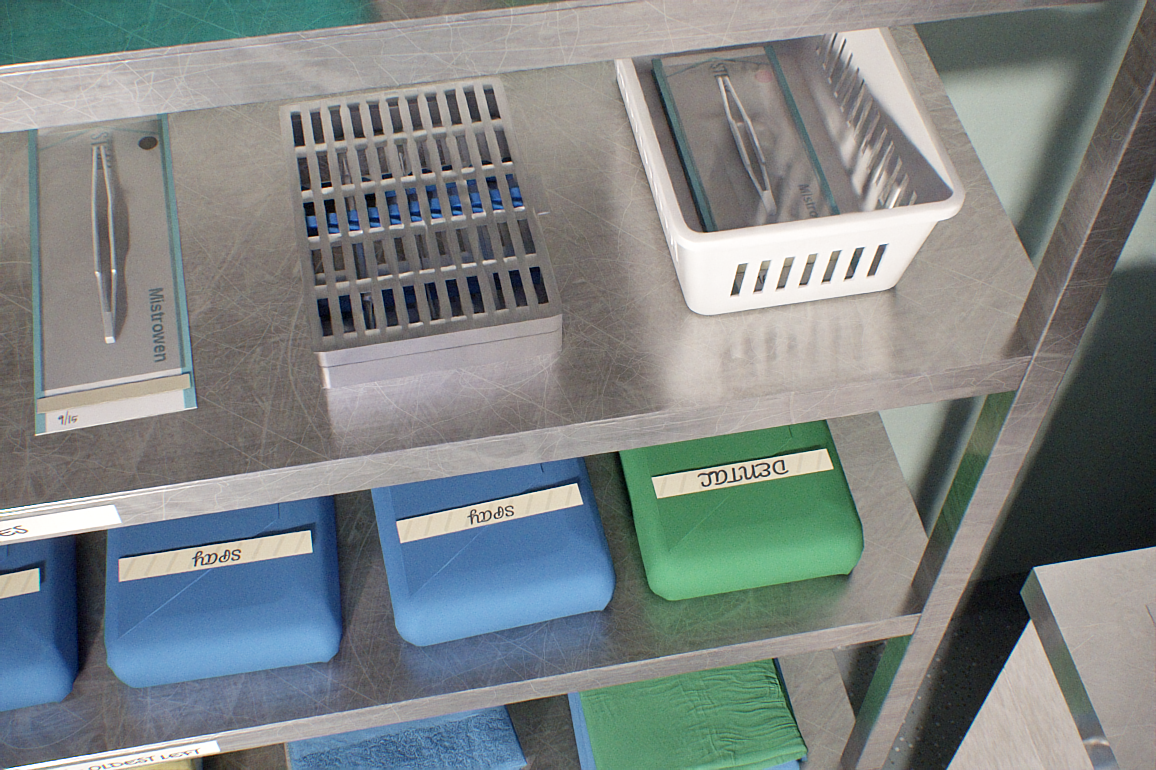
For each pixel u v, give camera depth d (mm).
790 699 1466
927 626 1161
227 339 883
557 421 851
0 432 841
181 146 978
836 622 1136
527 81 1019
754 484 1144
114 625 1066
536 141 985
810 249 851
